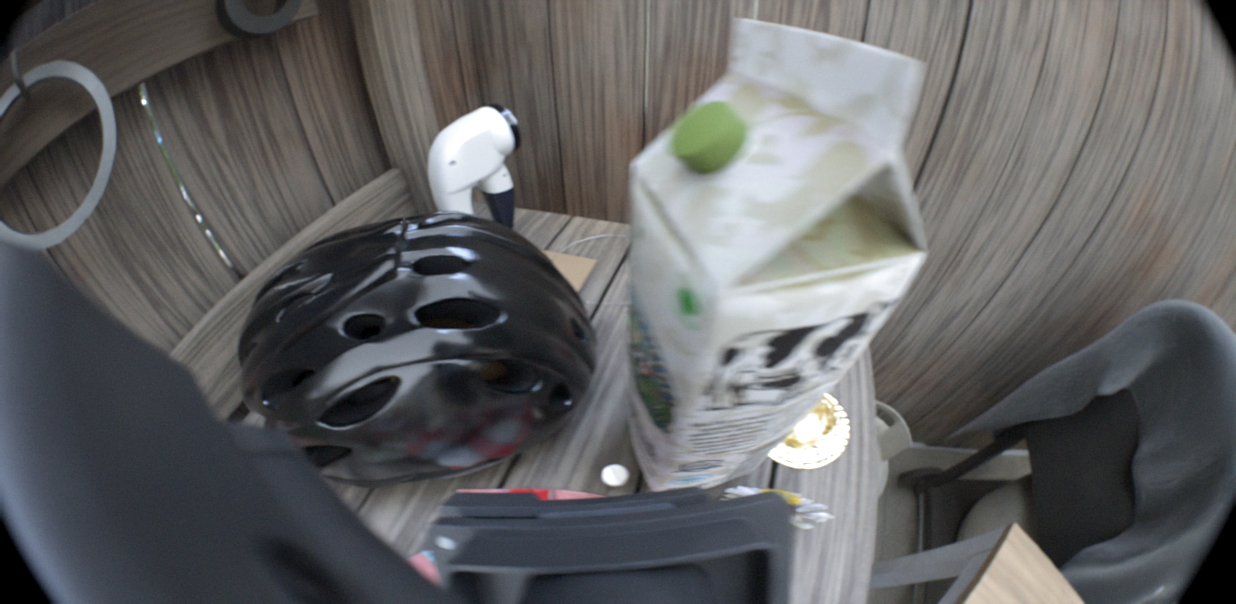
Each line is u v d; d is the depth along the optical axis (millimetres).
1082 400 293
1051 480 338
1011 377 643
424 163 435
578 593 63
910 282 596
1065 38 205
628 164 626
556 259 411
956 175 437
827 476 225
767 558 75
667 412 130
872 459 230
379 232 197
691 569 81
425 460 184
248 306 261
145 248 179
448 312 196
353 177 413
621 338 331
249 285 259
